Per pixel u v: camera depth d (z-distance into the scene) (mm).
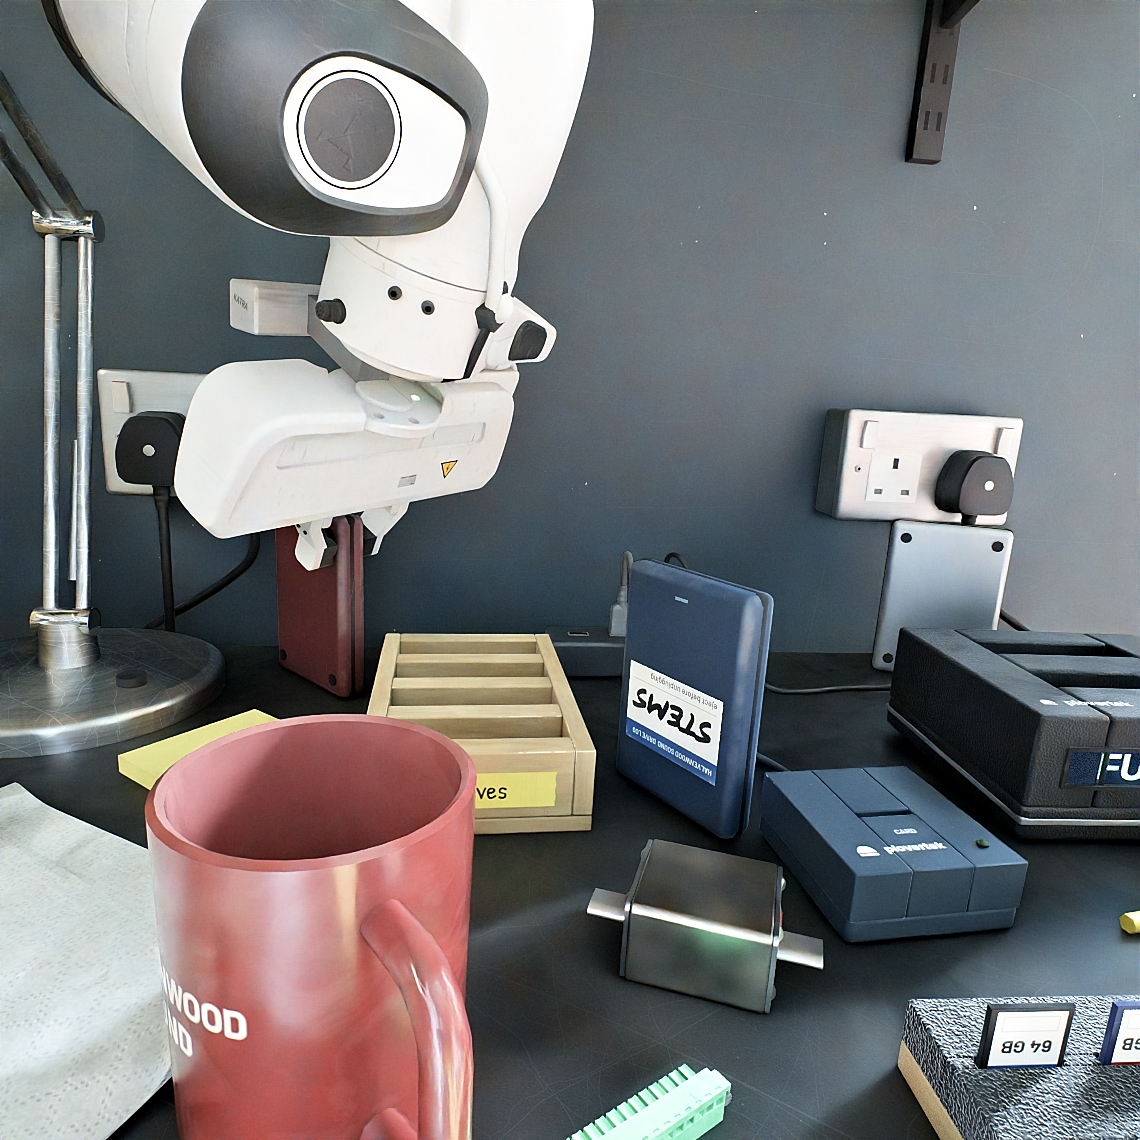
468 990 260
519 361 436
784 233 606
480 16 289
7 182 537
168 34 246
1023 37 594
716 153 587
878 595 685
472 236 345
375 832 244
